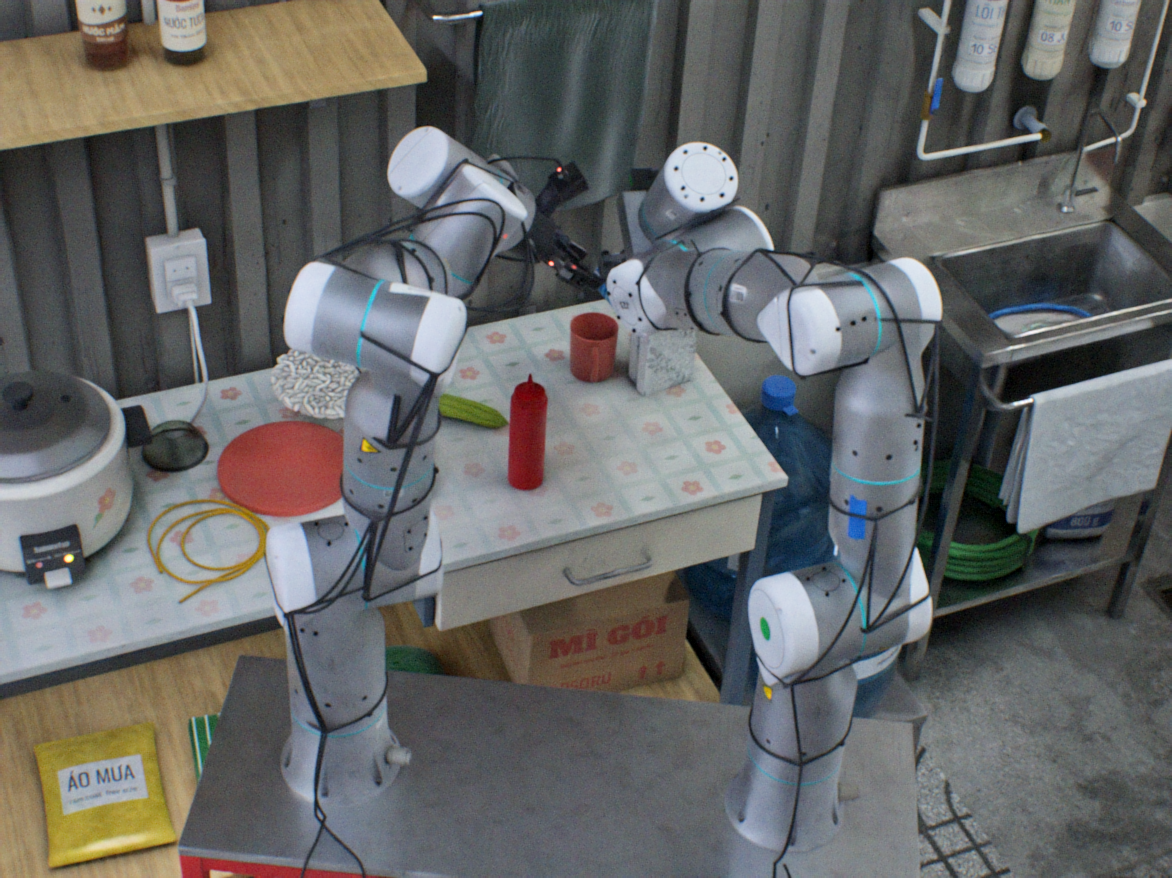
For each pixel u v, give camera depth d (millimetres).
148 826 3082
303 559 2280
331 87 2558
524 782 2567
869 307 2117
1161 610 3941
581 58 2879
